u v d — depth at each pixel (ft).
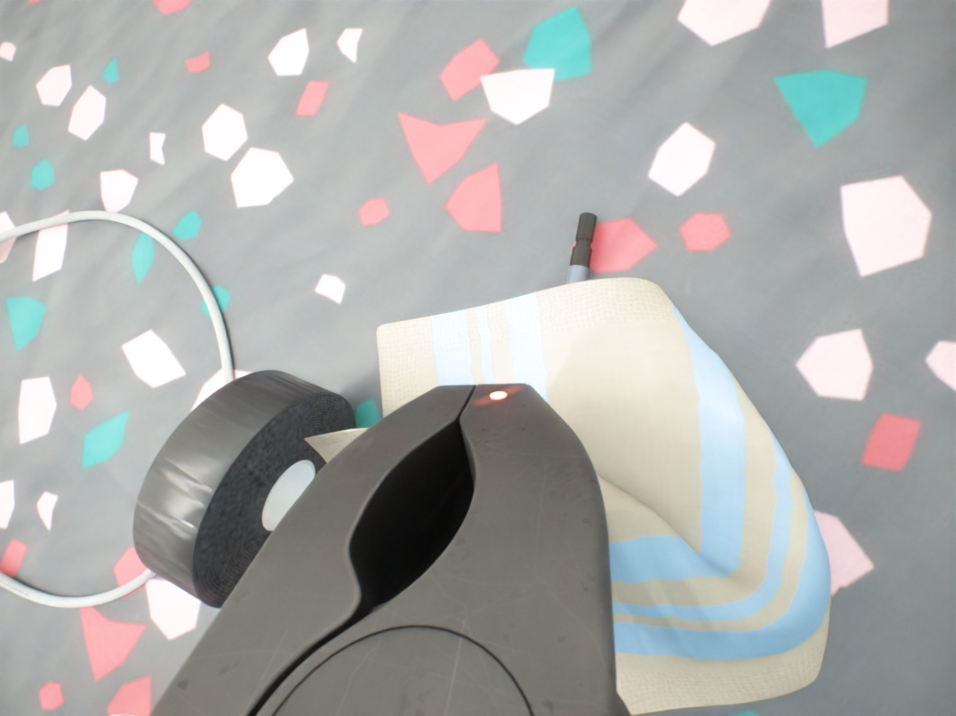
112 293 0.883
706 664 0.542
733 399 0.567
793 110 0.637
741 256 0.632
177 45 0.914
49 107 0.979
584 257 0.645
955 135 0.589
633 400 0.599
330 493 0.319
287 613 0.246
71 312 0.901
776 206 0.629
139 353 0.852
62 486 0.859
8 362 0.925
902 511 0.559
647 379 0.594
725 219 0.642
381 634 0.229
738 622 0.490
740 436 0.560
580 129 0.705
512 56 0.744
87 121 0.949
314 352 0.768
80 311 0.896
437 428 0.383
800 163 0.628
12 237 0.932
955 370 0.562
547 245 0.696
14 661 0.840
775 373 0.607
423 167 0.759
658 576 0.514
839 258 0.604
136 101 0.923
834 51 0.633
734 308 0.627
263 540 0.576
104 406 0.857
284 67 0.847
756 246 0.629
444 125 0.759
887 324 0.584
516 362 0.665
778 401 0.602
